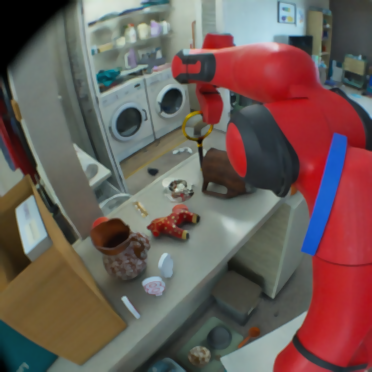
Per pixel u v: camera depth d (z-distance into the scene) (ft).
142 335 1.747
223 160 2.557
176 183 2.860
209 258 2.241
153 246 2.336
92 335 1.487
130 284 2.057
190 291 2.033
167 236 2.415
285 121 0.855
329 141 0.866
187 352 4.354
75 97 5.045
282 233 3.536
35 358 1.255
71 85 4.735
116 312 1.815
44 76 1.245
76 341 1.368
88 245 2.343
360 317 0.832
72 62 4.376
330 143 0.863
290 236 3.565
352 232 0.747
